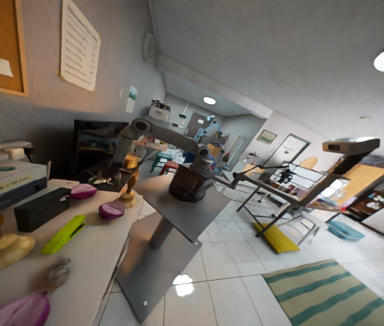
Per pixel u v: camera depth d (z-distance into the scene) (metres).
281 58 1.176
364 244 2.077
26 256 0.238
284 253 1.283
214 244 1.114
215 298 0.741
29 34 0.417
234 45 1.205
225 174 1.861
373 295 1.121
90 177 0.787
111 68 0.898
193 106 4.364
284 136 2.933
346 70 1.077
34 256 0.241
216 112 4.539
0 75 0.383
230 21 0.981
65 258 0.253
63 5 0.471
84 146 0.658
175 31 1.274
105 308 0.575
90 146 0.712
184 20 1.109
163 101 4.109
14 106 0.453
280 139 2.957
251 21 0.929
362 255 1.725
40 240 0.268
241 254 1.103
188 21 1.106
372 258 1.732
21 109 0.477
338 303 0.948
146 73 1.622
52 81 0.545
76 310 0.197
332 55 0.985
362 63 0.970
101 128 0.751
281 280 0.979
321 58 1.042
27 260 0.233
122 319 0.560
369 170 3.184
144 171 2.104
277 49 1.094
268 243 1.353
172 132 0.480
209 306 0.697
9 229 0.270
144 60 1.401
